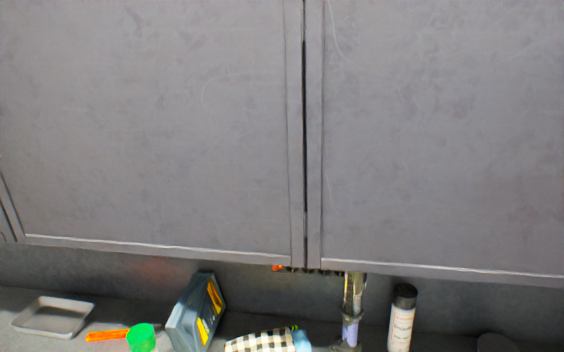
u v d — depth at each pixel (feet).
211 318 3.814
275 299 4.038
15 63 2.404
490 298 3.553
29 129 2.606
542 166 2.095
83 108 2.458
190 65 2.206
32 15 2.244
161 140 2.457
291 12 1.973
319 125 2.211
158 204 2.685
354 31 1.971
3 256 4.534
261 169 2.418
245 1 2.001
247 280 3.992
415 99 2.064
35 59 2.367
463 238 2.373
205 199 2.594
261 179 2.449
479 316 3.664
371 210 2.404
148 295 4.366
